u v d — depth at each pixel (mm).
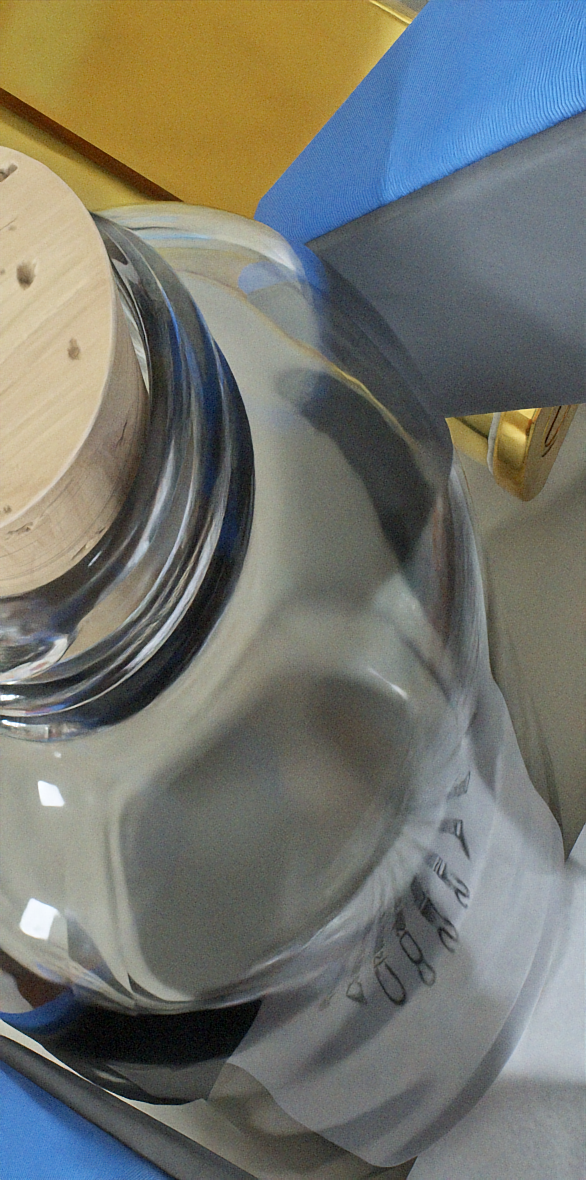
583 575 212
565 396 156
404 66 149
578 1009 203
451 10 144
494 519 215
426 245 145
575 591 212
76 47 216
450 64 141
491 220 136
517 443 202
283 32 212
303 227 159
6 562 119
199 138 212
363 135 152
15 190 119
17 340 117
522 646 212
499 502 215
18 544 117
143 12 215
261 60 212
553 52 126
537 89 126
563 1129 201
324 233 157
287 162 210
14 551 118
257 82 212
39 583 123
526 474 205
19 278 118
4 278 118
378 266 152
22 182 119
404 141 144
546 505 214
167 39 214
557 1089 202
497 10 136
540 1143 201
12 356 116
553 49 126
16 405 116
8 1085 153
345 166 154
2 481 115
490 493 215
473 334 155
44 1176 139
